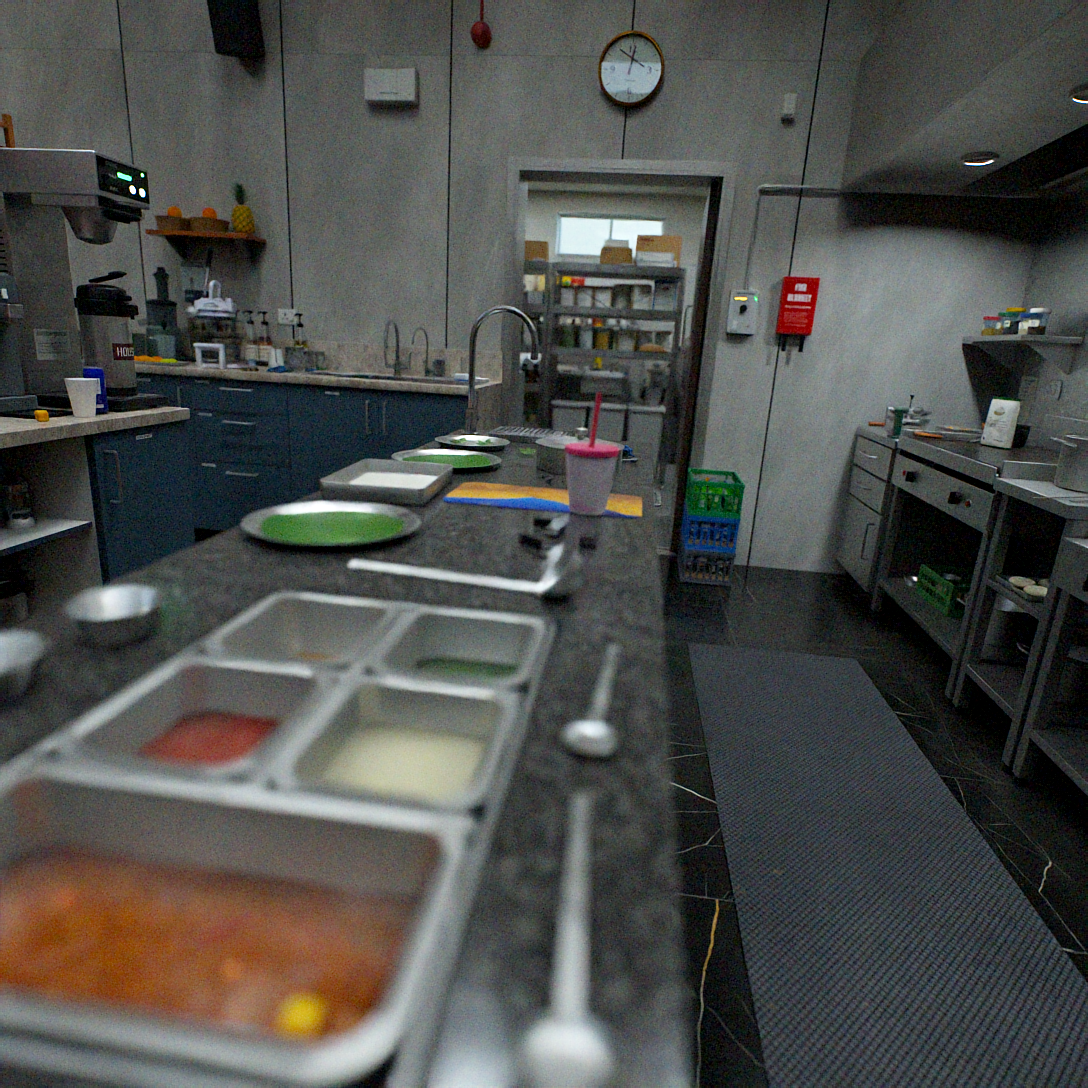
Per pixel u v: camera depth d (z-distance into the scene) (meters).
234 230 3.895
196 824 0.466
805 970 1.429
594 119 3.635
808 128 3.519
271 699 0.641
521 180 3.810
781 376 3.849
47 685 0.598
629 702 0.628
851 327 3.736
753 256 3.708
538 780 0.509
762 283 3.737
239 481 3.776
